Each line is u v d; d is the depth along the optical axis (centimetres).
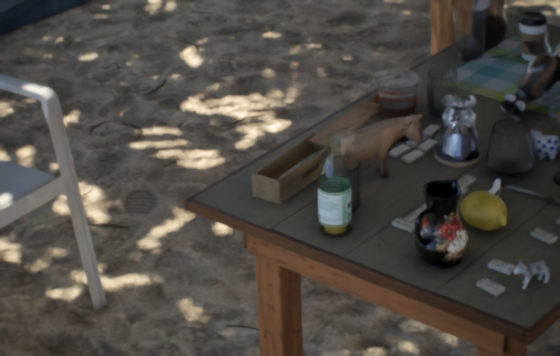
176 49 557.3
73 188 388.9
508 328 260.8
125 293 412.6
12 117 512.1
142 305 406.8
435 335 389.1
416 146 319.8
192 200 303.5
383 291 288.3
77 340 393.3
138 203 456.1
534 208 295.7
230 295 409.4
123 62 548.4
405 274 276.3
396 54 546.6
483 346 277.0
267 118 504.8
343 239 288.0
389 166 313.2
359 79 529.5
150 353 387.0
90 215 450.8
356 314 398.9
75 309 406.5
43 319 402.6
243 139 491.7
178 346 389.4
